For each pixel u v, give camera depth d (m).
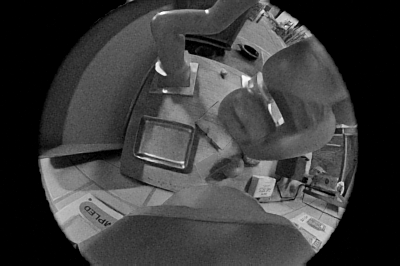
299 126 0.063
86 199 0.105
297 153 0.075
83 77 0.121
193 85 0.343
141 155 0.325
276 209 0.362
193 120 0.360
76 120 0.174
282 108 0.077
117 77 0.332
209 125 0.367
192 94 0.344
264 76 0.077
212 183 0.376
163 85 0.324
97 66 0.162
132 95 0.557
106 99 0.330
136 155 0.310
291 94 0.055
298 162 0.291
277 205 0.414
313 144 0.053
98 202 0.129
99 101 0.286
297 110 0.057
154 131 0.340
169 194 0.363
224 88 0.371
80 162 0.218
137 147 0.321
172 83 0.308
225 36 0.856
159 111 0.343
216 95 0.368
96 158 0.346
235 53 1.329
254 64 1.385
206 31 0.117
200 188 0.058
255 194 0.350
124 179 0.326
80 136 0.219
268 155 0.111
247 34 1.376
